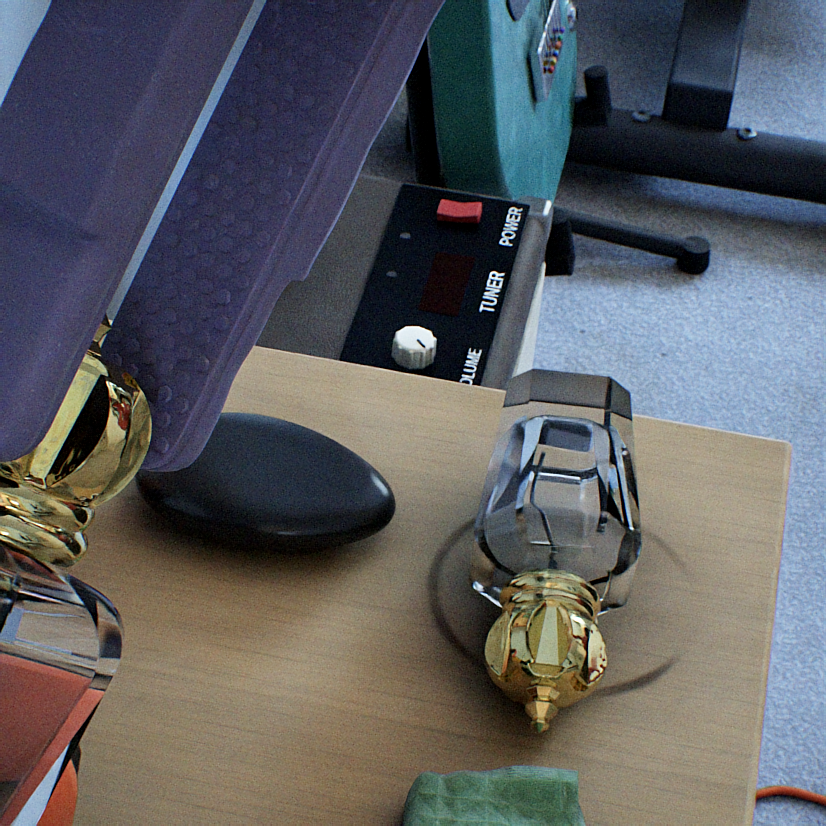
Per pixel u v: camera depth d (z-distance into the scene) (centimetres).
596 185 185.7
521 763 65.7
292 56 38.1
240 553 71.6
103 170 33.1
